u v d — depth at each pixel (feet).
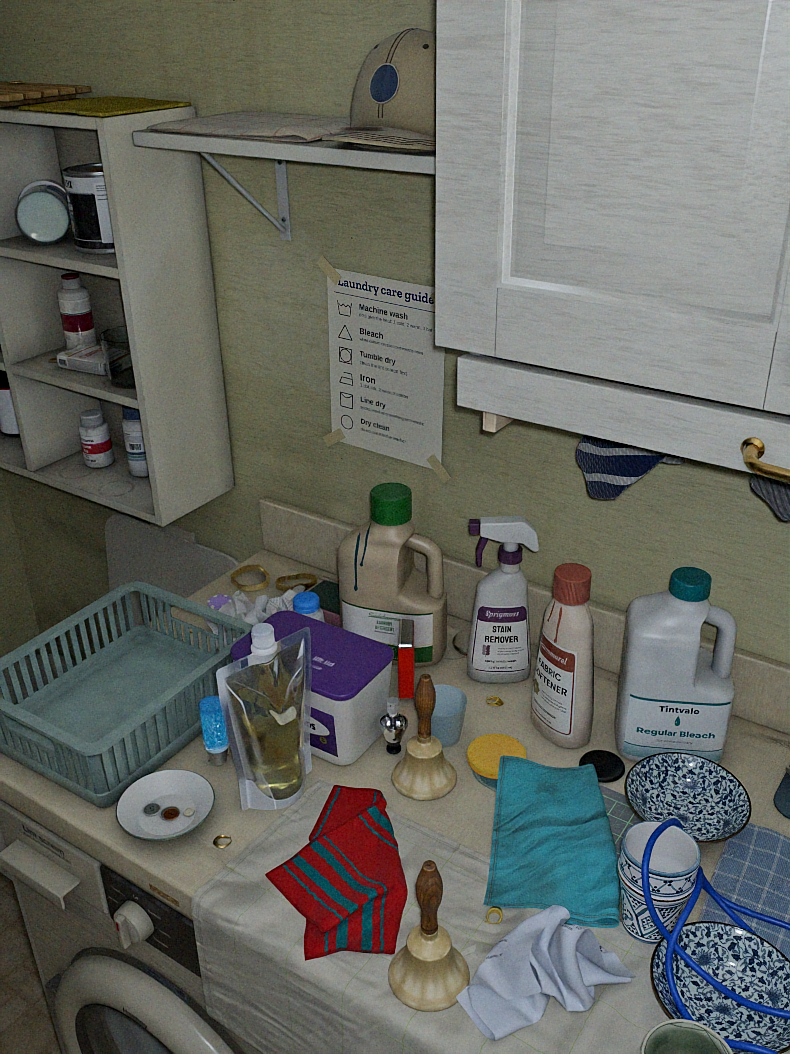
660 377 2.911
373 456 5.101
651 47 2.557
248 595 5.376
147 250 4.788
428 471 4.934
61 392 5.921
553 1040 3.084
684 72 2.537
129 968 4.320
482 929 3.450
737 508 4.080
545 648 4.168
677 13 2.490
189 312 5.125
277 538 5.696
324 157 3.692
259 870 3.696
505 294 3.089
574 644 4.033
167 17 4.695
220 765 4.206
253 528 5.877
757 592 4.186
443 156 3.014
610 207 2.790
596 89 2.679
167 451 5.257
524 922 3.287
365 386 4.925
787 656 4.229
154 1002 4.172
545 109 2.786
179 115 4.734
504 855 3.739
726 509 4.110
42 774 4.137
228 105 4.704
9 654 4.369
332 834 3.820
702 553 4.257
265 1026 3.671
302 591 5.159
